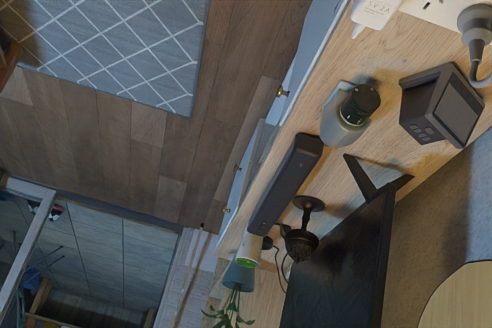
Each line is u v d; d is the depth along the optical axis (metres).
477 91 1.016
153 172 2.901
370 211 1.254
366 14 0.511
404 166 1.307
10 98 2.546
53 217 3.783
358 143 1.266
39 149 2.989
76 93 2.364
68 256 4.961
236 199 1.946
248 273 2.104
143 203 3.339
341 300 1.256
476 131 1.122
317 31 1.154
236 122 2.264
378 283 1.099
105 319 6.374
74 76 2.235
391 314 1.380
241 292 2.390
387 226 1.159
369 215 1.252
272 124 1.993
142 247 4.163
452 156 1.222
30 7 1.905
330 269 1.408
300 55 1.333
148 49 1.958
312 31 1.241
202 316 3.116
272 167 1.468
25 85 2.406
